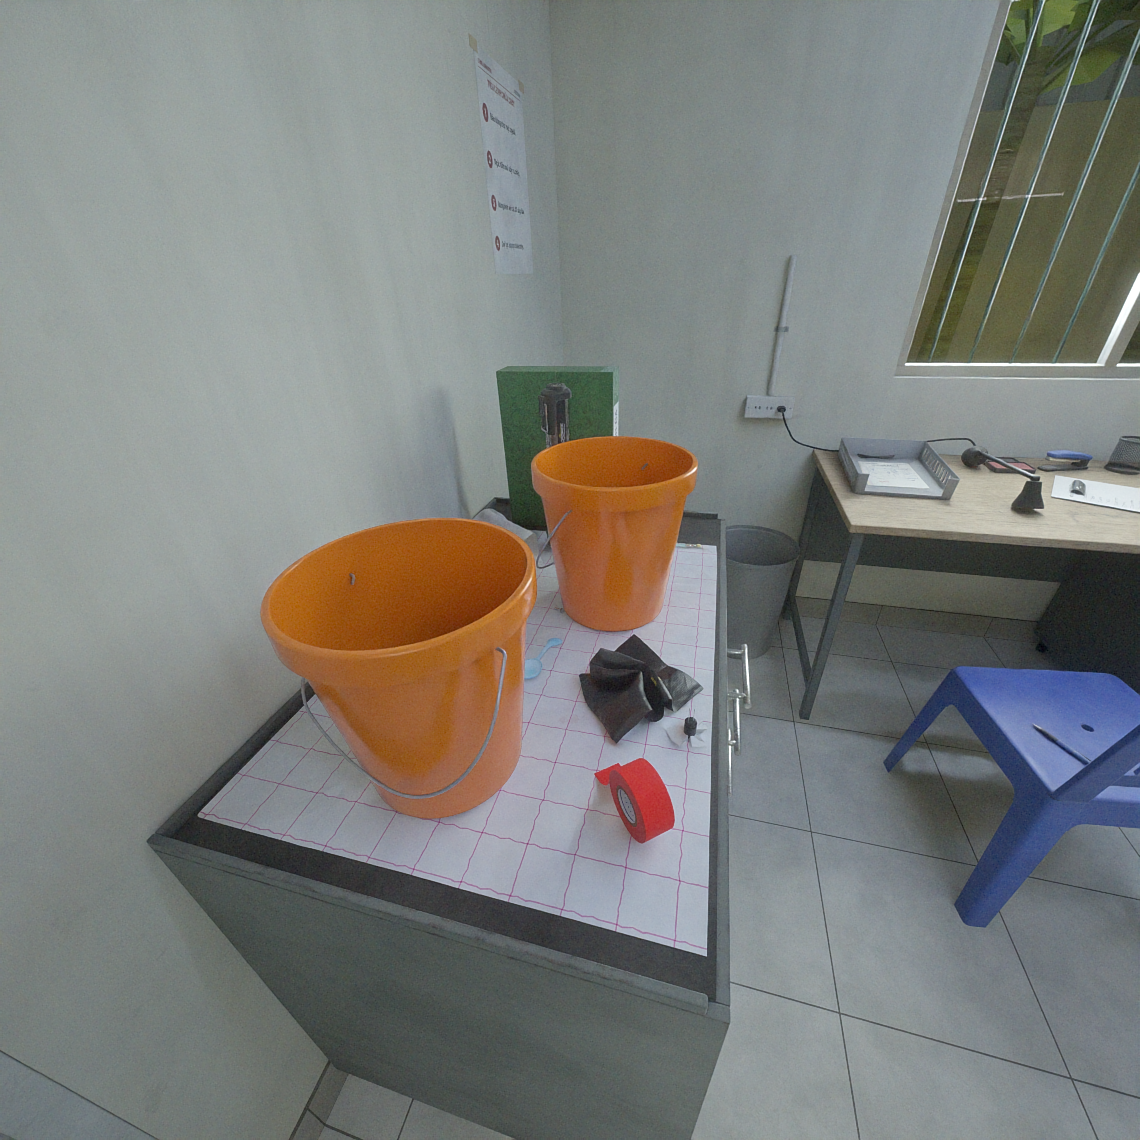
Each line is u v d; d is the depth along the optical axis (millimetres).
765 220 1531
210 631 600
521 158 1331
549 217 1588
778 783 1481
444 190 992
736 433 1872
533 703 710
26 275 409
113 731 507
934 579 1963
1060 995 1033
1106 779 895
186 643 572
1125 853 1273
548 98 1477
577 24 1415
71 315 440
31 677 439
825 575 2070
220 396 582
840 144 1404
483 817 562
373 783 550
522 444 1119
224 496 599
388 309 861
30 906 455
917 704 1727
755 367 1743
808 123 1399
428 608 651
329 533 778
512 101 1244
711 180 1515
